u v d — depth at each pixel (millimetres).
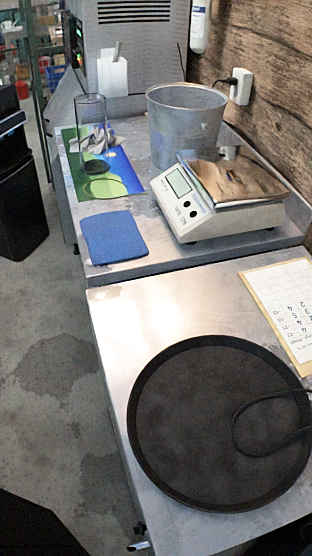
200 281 849
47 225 2215
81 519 1175
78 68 1531
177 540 476
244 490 525
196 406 634
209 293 824
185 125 1021
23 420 1446
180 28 1279
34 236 2115
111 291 827
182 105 1207
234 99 1156
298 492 519
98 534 1138
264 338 738
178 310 791
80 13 1194
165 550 466
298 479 535
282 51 906
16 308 1865
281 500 512
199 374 679
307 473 541
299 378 671
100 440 1399
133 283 844
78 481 1278
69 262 2101
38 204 2041
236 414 614
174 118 1011
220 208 845
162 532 486
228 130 1256
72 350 1696
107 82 1298
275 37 906
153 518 501
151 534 484
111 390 660
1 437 1388
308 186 971
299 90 887
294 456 560
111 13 1171
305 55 821
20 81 3929
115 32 1234
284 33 856
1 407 1482
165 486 528
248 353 710
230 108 1292
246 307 796
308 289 826
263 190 867
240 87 1097
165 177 1026
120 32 1239
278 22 866
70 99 1671
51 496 1231
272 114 1053
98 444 1386
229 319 773
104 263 880
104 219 990
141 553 1092
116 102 1469
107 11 1162
